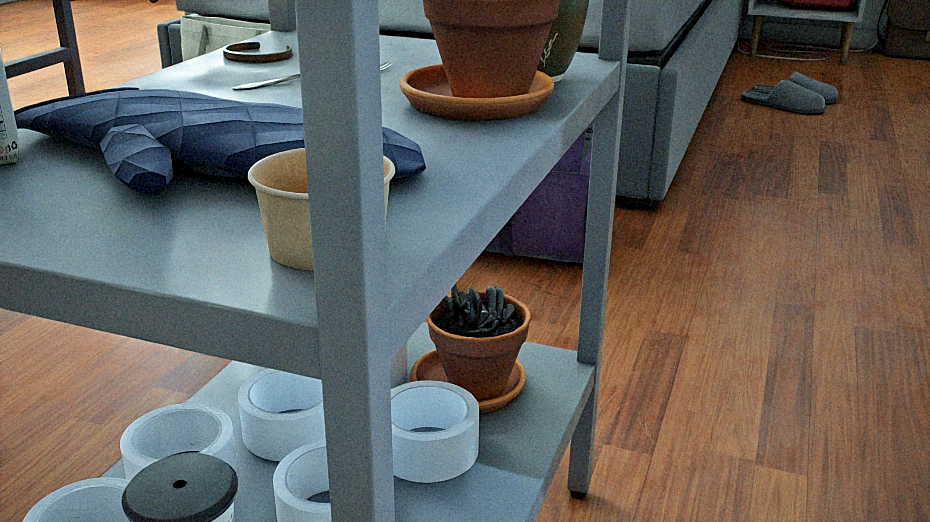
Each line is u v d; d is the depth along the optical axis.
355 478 0.434
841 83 3.035
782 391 1.348
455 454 0.842
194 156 0.558
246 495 0.827
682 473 1.173
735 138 2.470
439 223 0.514
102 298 0.448
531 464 0.872
